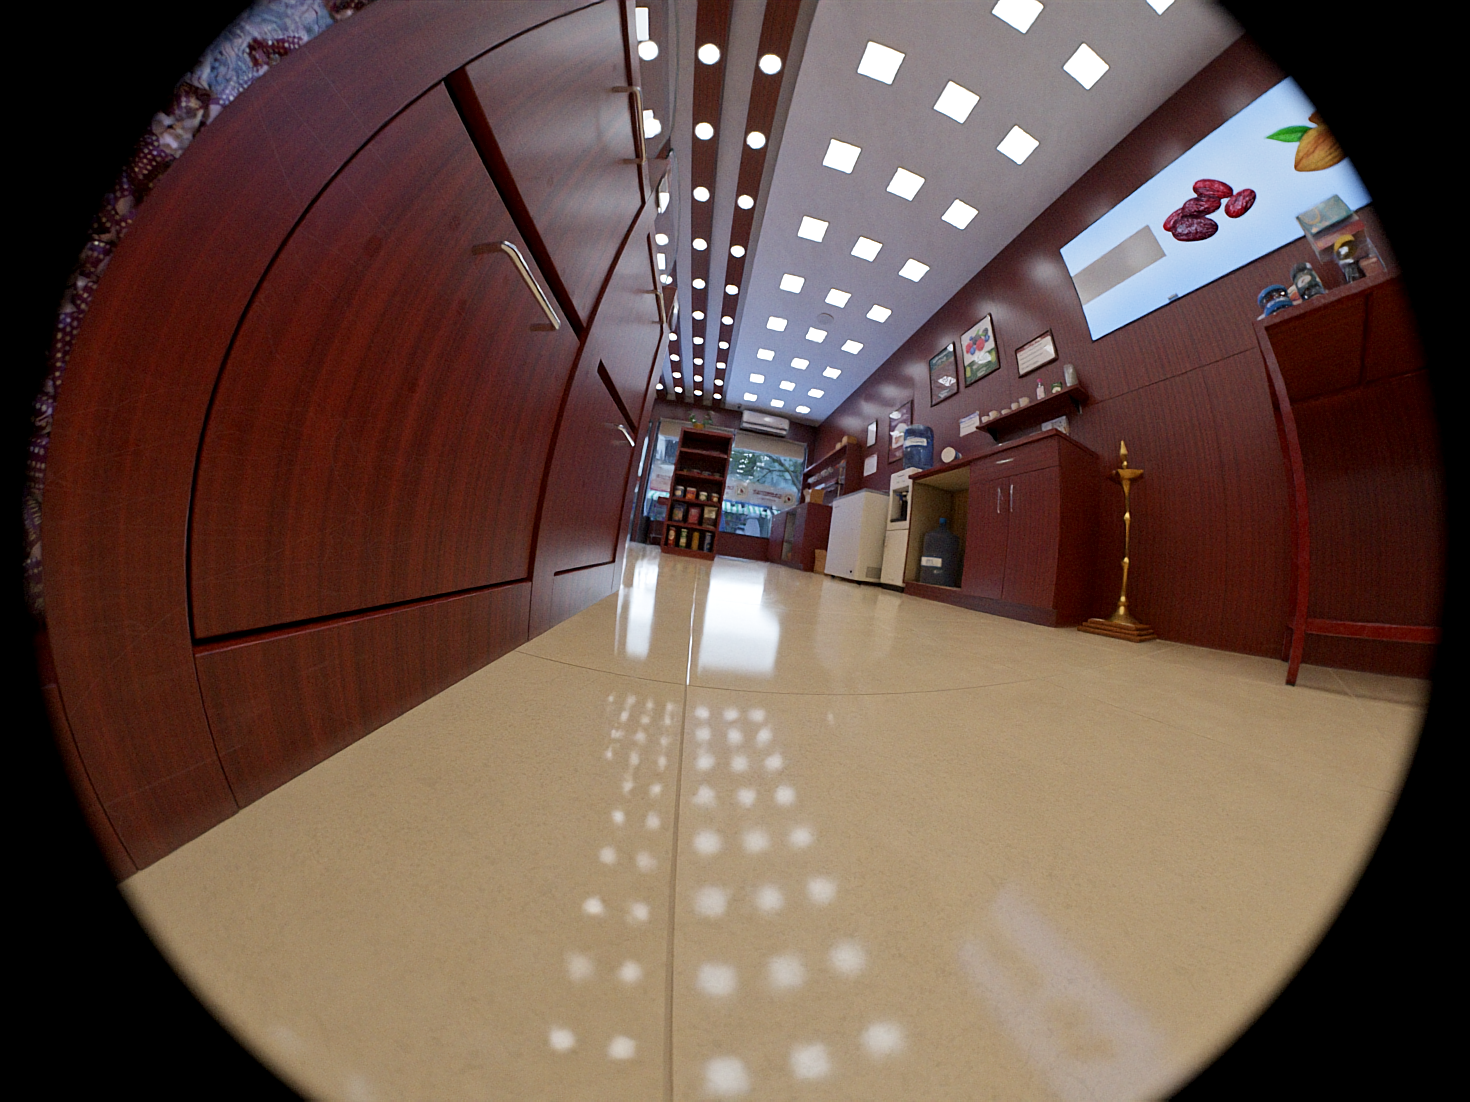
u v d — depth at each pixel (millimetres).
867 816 152
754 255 2463
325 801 52
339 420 93
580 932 62
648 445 5798
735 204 1808
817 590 1691
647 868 104
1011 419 1616
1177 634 576
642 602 742
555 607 434
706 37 561
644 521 5423
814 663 473
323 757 71
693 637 531
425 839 72
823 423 5807
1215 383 402
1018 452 1251
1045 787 146
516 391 264
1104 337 931
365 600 124
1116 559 936
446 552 204
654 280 600
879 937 68
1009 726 256
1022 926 51
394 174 58
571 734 201
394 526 147
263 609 56
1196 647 467
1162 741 139
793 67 756
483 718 182
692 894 93
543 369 302
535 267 223
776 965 59
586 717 230
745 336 3649
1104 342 938
